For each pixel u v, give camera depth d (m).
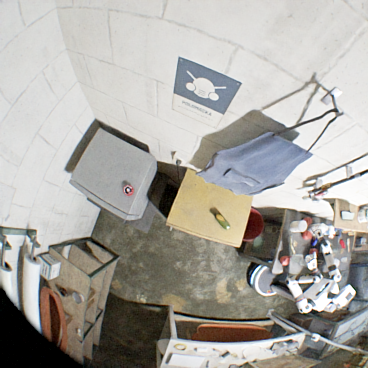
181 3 0.295
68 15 0.300
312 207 1.293
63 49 0.444
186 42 0.395
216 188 1.207
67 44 0.434
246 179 0.822
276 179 0.801
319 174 0.779
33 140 0.441
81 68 0.569
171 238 1.724
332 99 0.385
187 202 1.091
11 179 0.283
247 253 1.767
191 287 1.476
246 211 1.198
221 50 0.395
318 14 0.240
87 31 0.379
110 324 0.740
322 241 1.083
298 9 0.249
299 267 1.192
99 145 0.910
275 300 1.622
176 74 0.502
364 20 0.199
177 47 0.414
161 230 1.729
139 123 0.867
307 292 0.925
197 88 0.534
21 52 0.200
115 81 0.604
